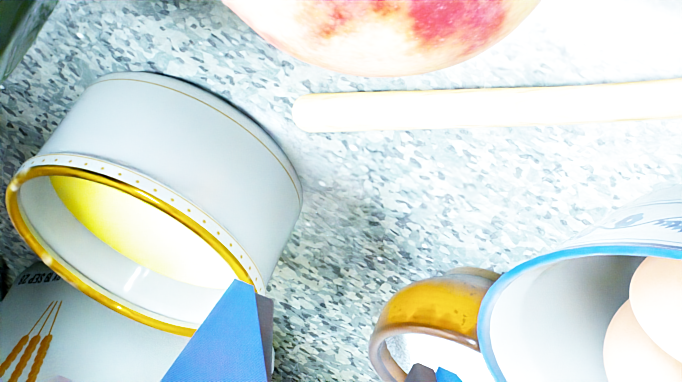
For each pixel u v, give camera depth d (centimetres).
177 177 55.4
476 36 38.1
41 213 60.2
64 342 66.8
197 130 56.4
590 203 54.5
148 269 62.8
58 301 68.8
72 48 58.5
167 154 55.6
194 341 11.3
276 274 66.3
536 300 51.3
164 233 60.3
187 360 10.7
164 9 54.6
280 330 70.1
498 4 37.5
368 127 53.3
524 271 47.3
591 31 47.7
